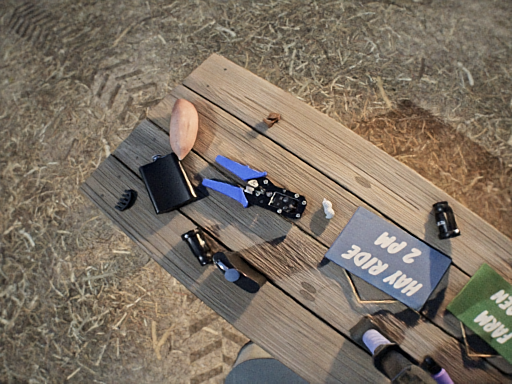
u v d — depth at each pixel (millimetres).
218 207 644
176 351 1287
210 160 672
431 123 1391
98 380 1290
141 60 1713
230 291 598
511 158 1292
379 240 576
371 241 578
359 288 567
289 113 676
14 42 1973
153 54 1712
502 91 1379
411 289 544
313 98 1503
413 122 1404
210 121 696
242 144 672
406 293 544
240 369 963
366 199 608
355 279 572
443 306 534
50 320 1397
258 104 691
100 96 1688
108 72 1728
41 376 1326
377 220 586
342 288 571
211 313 1312
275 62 1584
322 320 565
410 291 544
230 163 648
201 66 740
